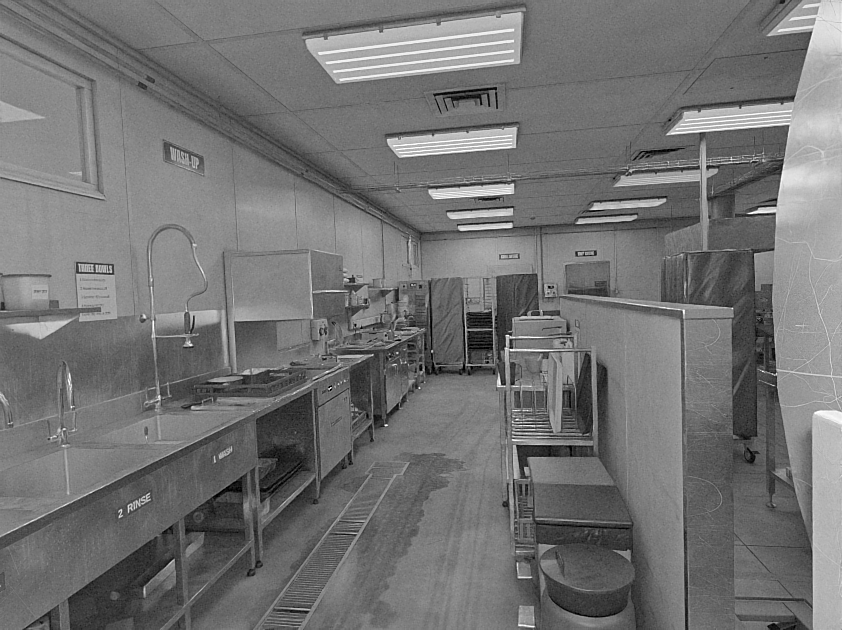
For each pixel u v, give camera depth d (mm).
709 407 1525
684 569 1590
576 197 8718
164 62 3231
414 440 5455
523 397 4580
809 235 180
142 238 3115
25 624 1531
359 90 3794
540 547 2025
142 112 3148
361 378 6098
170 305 3353
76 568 1714
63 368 2199
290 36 2970
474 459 4766
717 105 4377
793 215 190
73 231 2621
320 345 5971
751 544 3041
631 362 2227
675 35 3139
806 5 2683
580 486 2302
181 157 3507
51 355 2470
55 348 2493
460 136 4762
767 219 7804
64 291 2558
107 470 2298
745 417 4375
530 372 4182
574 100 4169
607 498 2161
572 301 4254
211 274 3826
